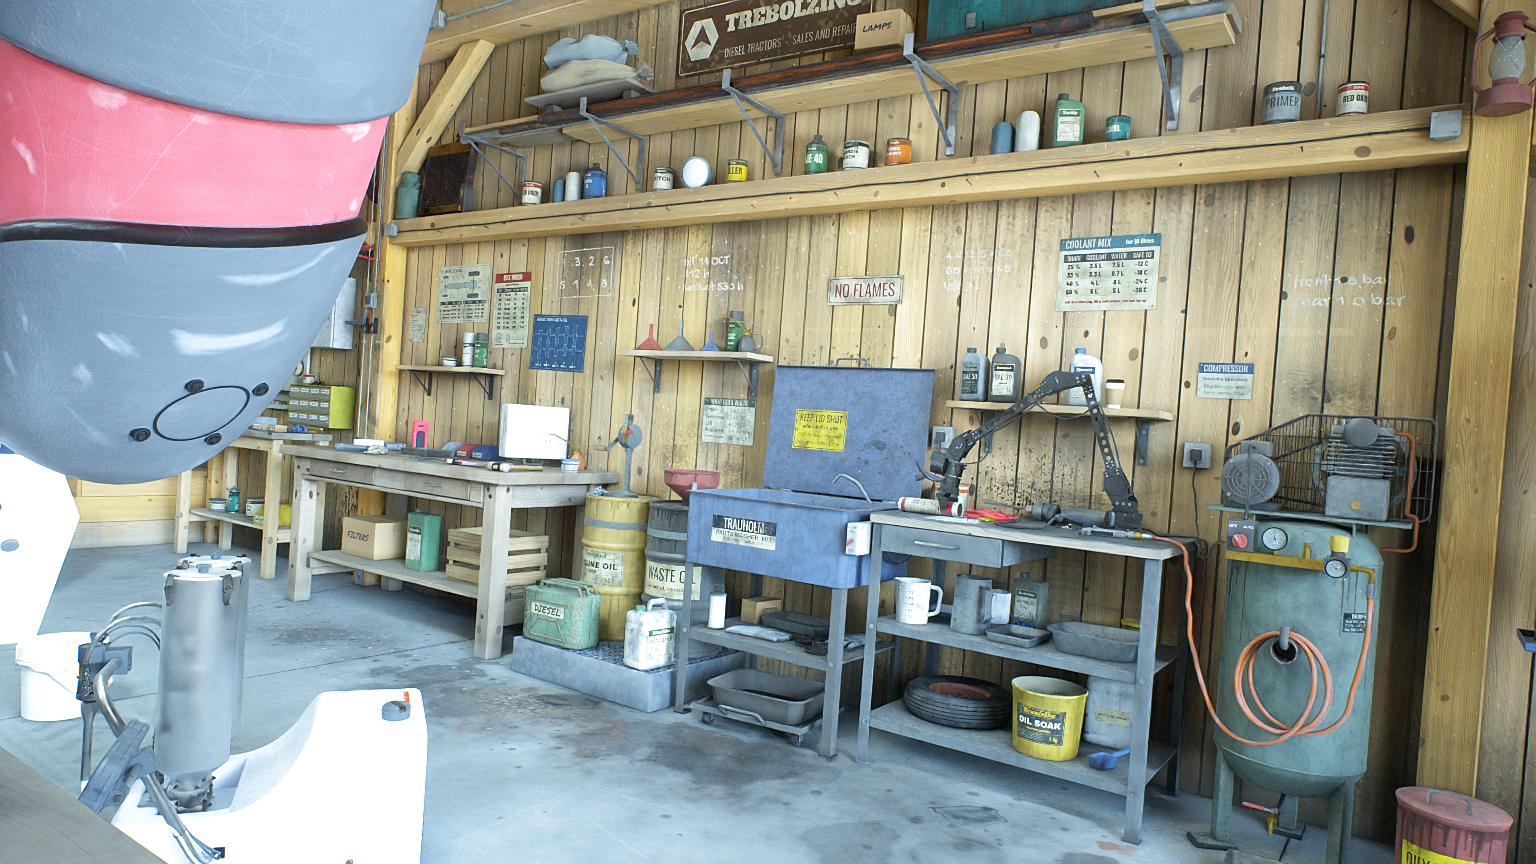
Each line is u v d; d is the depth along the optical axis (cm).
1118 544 285.4
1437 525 279.9
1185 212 333.7
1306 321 311.4
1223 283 325.9
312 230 21.9
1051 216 360.6
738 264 444.8
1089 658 298.7
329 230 22.3
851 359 400.1
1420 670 291.4
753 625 390.6
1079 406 338.3
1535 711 275.6
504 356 537.4
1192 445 327.2
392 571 487.4
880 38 383.4
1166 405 335.5
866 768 328.9
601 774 306.0
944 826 284.4
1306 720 264.5
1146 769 299.2
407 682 390.6
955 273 382.5
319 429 603.5
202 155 19.0
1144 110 342.4
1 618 39.6
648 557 410.4
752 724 368.2
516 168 536.0
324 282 23.5
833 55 418.2
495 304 542.5
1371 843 294.9
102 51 17.0
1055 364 358.2
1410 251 295.8
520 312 530.1
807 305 422.4
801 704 347.6
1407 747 293.0
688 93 412.4
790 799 296.6
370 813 225.5
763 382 434.9
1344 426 272.6
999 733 325.4
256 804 216.4
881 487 386.6
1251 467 282.3
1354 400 303.3
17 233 19.0
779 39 434.2
